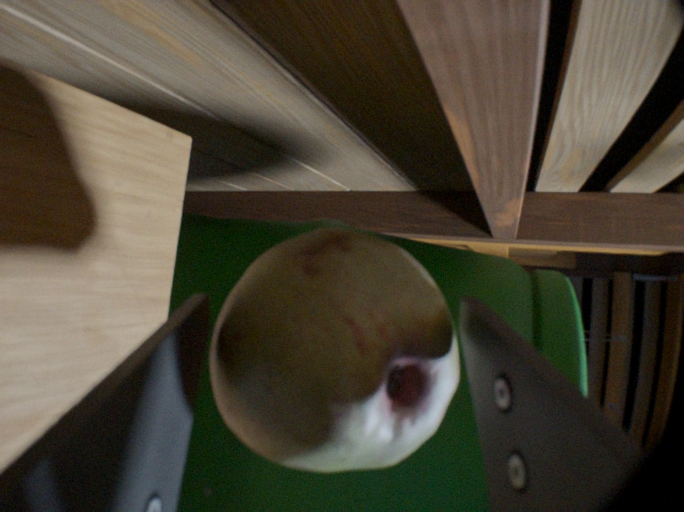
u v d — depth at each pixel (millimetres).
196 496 273
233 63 318
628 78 256
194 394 97
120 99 424
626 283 1551
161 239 209
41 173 153
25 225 148
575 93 294
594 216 596
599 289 1688
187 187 1028
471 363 93
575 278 1751
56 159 158
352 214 820
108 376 65
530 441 61
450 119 169
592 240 592
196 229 496
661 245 536
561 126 363
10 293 142
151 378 74
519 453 65
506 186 281
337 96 362
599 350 1641
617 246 590
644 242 550
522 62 115
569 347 254
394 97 350
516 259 1742
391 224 773
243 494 264
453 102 151
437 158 526
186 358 93
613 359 1523
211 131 511
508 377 72
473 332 93
